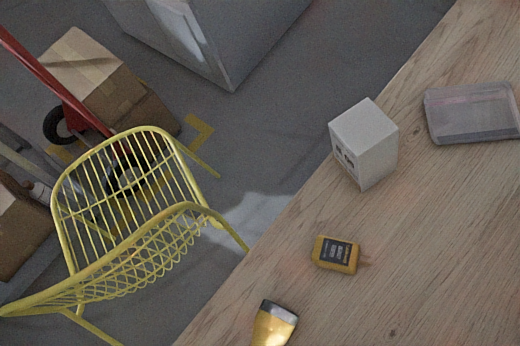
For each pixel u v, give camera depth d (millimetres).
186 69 2107
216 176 1769
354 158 593
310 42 2005
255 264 669
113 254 812
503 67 719
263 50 2002
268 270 661
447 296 590
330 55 1946
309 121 1823
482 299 579
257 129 1865
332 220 672
